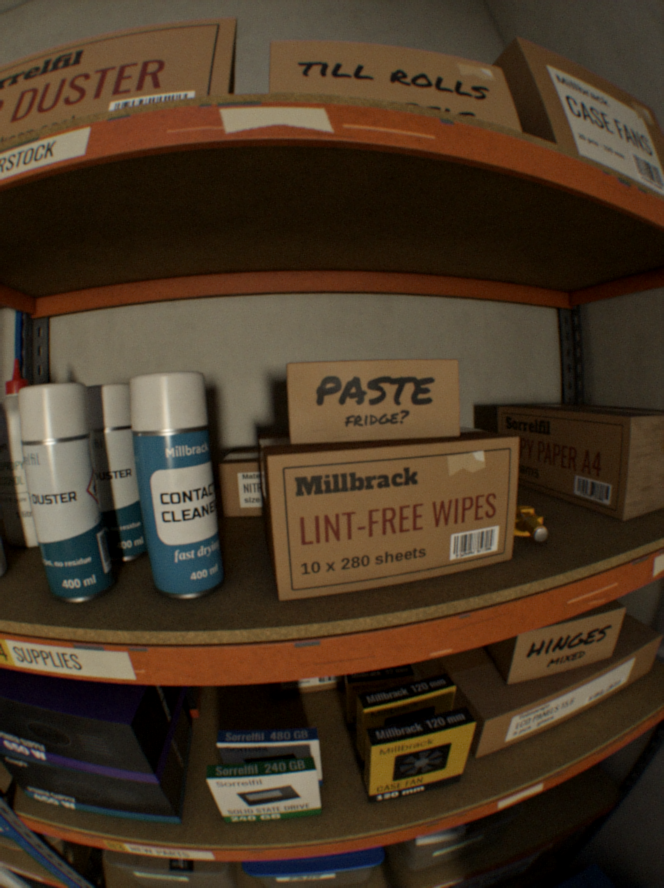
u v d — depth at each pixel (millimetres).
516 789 353
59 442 271
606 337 711
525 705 428
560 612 306
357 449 304
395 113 232
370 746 359
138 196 338
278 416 736
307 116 223
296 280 682
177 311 684
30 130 230
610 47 383
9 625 233
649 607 587
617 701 453
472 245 543
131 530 382
